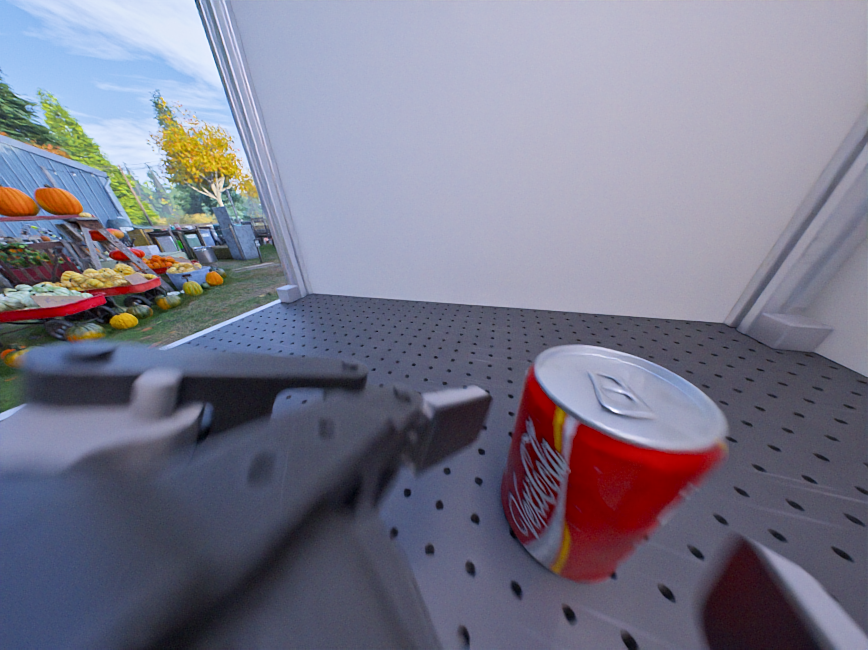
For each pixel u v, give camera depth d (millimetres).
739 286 334
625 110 295
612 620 112
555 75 302
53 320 2003
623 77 284
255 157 466
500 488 168
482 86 331
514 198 379
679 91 274
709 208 309
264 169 475
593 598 119
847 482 158
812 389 232
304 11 362
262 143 472
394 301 540
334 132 428
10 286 2972
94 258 2757
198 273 3564
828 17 224
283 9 370
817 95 245
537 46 296
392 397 56
